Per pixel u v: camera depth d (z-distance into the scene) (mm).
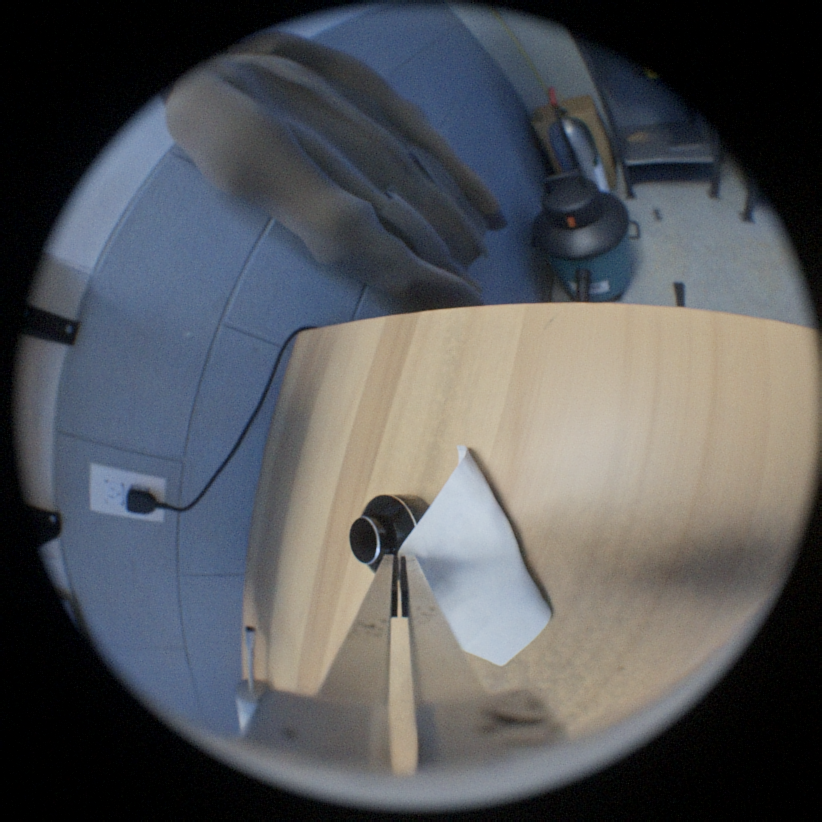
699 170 543
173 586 264
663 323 86
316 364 301
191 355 278
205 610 301
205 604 302
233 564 345
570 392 112
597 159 630
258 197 237
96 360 181
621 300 831
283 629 234
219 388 314
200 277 264
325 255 331
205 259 262
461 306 479
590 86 547
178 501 281
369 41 268
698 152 414
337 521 203
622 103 550
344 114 221
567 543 96
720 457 62
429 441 161
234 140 164
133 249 186
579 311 116
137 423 233
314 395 283
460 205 461
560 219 615
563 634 82
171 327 251
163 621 240
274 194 237
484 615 91
